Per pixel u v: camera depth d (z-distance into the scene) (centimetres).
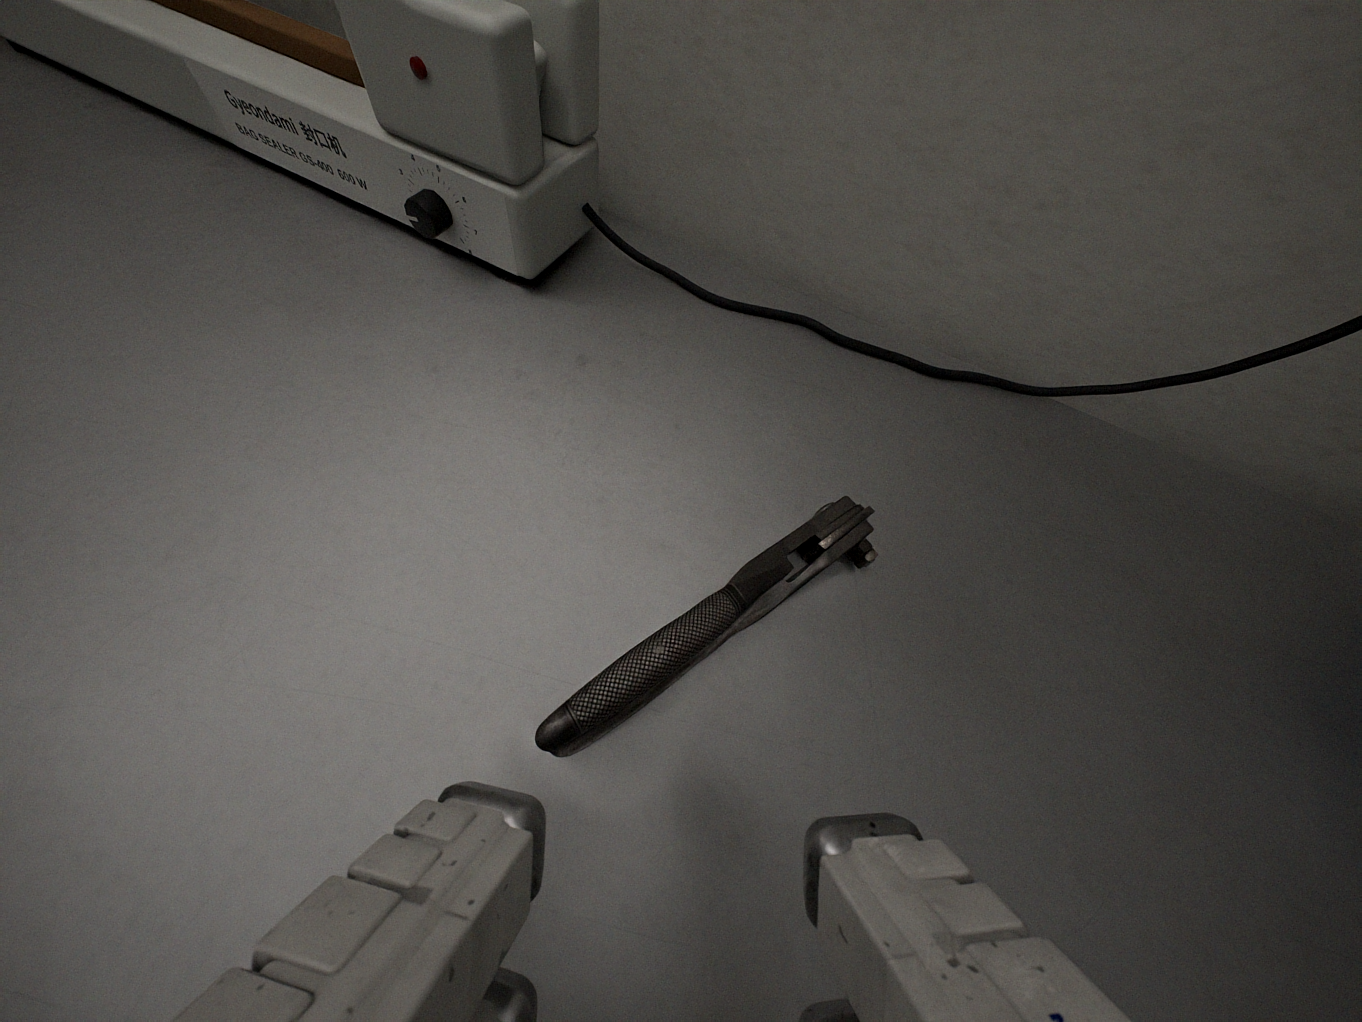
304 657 16.7
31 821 13.7
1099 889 15.8
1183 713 19.3
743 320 29.2
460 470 21.4
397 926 5.1
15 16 31.9
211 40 27.4
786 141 27.9
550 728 13.4
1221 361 25.9
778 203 30.8
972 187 25.4
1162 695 19.6
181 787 14.5
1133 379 28.6
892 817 7.2
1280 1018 14.6
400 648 17.2
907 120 24.6
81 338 22.8
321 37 26.1
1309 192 20.1
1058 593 21.6
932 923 5.5
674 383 25.7
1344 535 25.5
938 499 23.6
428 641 17.5
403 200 27.1
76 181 28.9
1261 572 23.6
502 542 19.8
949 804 16.6
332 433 21.6
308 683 16.3
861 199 28.3
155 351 22.9
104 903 13.0
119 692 15.6
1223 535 24.6
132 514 18.7
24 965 12.3
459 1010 5.1
